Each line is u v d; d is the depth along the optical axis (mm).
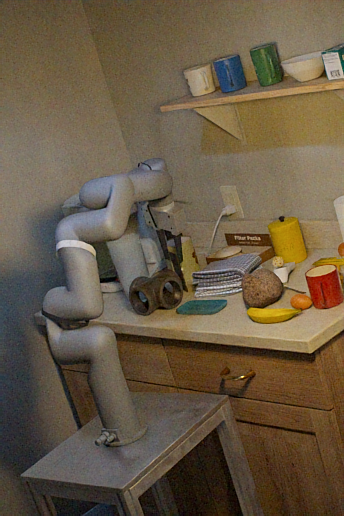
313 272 2682
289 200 3197
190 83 3093
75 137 3511
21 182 3370
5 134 3324
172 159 3510
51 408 3466
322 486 2700
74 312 2568
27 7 3365
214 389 2858
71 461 2611
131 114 3567
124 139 3649
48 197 3443
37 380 3426
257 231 3302
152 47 3354
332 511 2716
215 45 3151
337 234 3061
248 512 2824
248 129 3199
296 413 2650
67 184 3493
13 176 3348
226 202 3397
